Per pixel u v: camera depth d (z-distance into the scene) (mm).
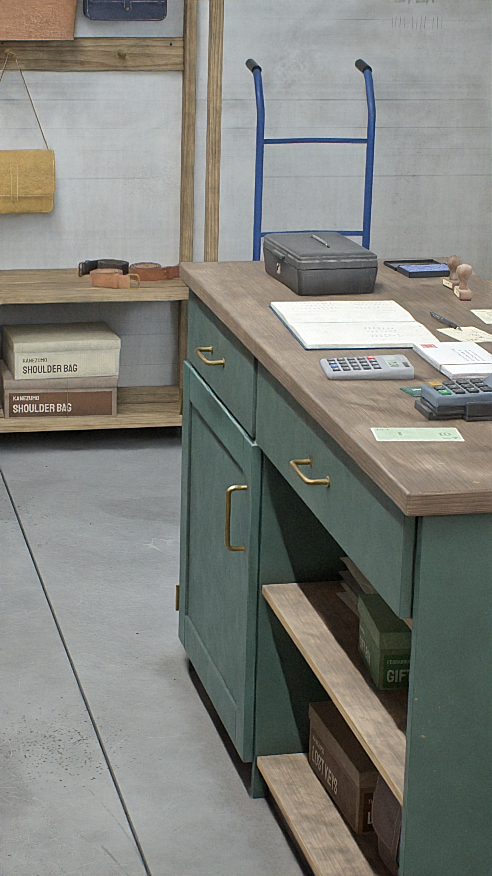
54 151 6095
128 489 5638
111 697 4237
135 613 4713
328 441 3093
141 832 3653
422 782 2816
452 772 2822
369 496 2883
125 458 5929
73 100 6064
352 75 6239
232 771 3908
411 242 6439
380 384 3218
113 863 3537
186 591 4273
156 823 3688
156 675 4358
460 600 2748
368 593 3498
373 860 3388
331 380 3235
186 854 3576
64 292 5852
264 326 3599
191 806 3758
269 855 3581
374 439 2909
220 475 3905
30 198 5982
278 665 3727
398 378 3246
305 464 3200
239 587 3775
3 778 3852
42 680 4315
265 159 6252
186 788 3831
